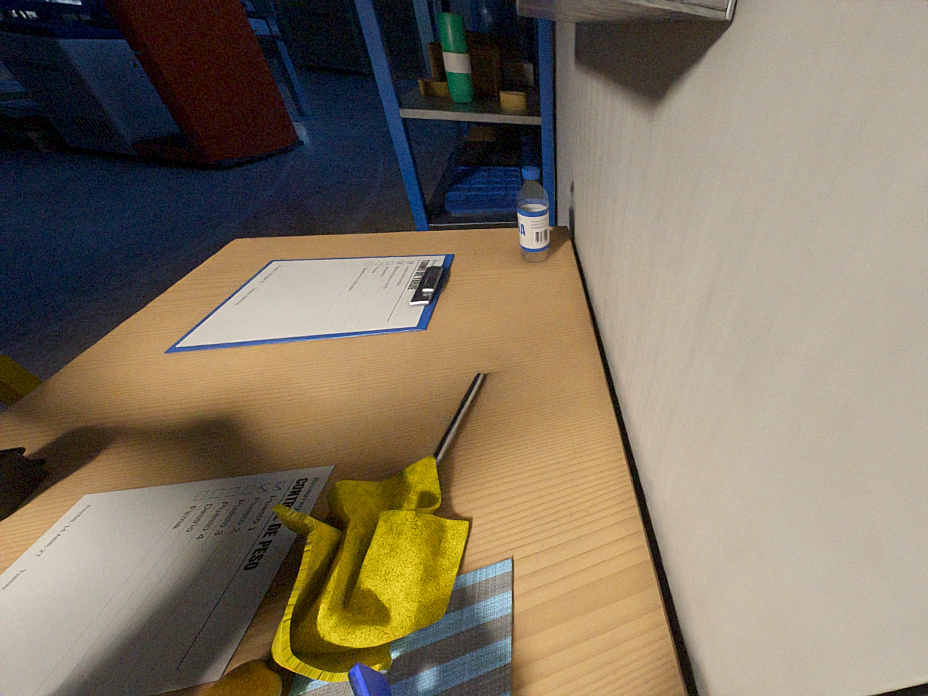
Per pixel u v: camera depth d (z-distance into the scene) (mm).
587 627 288
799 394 148
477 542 327
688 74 227
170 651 252
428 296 589
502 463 389
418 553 298
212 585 282
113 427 372
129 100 2351
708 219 214
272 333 495
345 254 678
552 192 1249
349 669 241
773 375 163
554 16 388
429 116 1002
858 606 126
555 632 284
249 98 2551
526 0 227
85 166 2312
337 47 5859
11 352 1165
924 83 95
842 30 118
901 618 111
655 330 321
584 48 576
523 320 583
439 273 634
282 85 5092
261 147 2674
